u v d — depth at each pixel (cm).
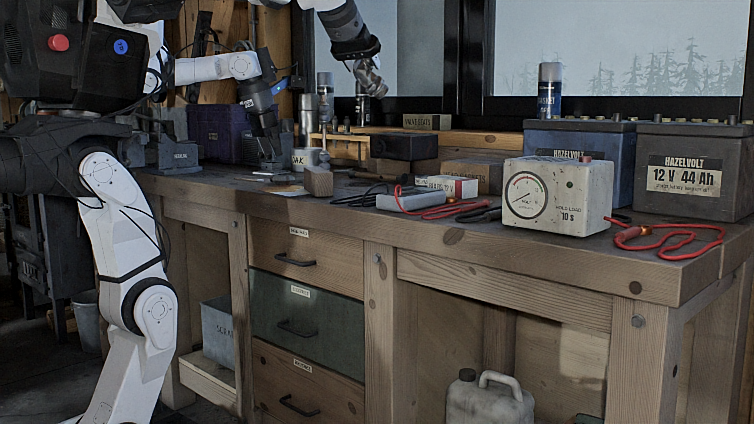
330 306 152.3
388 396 141.5
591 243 104.3
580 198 105.6
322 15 136.7
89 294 281.4
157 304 143.8
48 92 121.4
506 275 116.5
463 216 126.0
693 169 123.2
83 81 124.3
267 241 167.2
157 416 174.9
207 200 178.7
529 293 113.5
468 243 115.9
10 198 291.5
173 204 202.8
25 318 310.3
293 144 216.6
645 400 99.4
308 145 222.4
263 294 171.8
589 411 164.8
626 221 120.8
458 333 169.5
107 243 139.9
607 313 103.4
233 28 271.5
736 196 118.6
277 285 166.6
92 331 266.5
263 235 168.2
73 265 278.1
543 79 169.2
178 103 306.6
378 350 141.8
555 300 109.9
